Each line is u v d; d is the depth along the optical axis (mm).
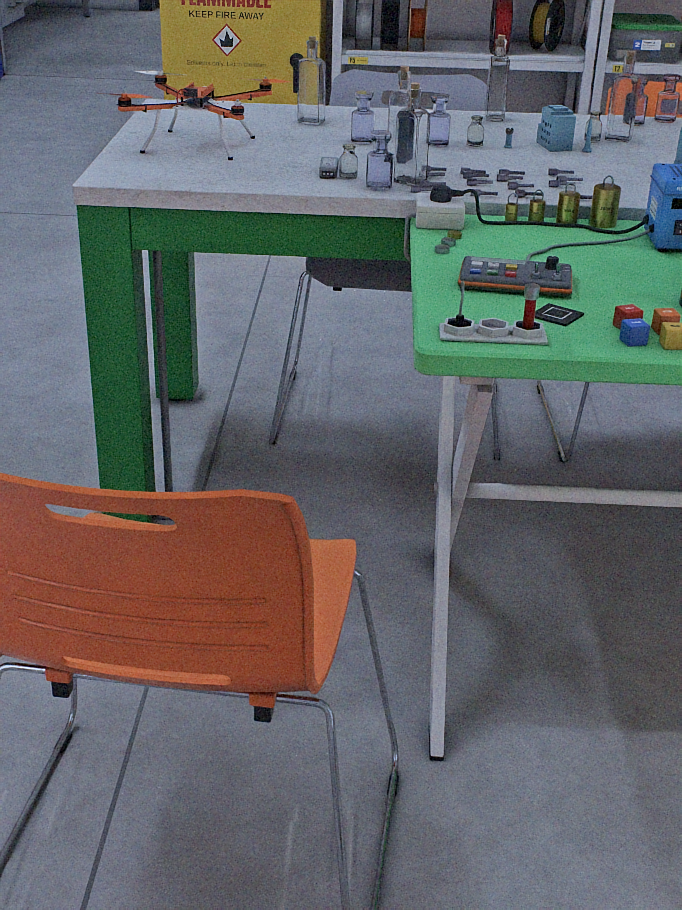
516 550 2546
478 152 2490
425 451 2929
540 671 2190
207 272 4010
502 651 2239
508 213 2129
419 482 2793
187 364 3072
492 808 1886
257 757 1973
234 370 3321
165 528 1211
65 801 1877
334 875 1761
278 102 4575
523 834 1841
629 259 1975
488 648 2245
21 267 4002
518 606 2367
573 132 2498
